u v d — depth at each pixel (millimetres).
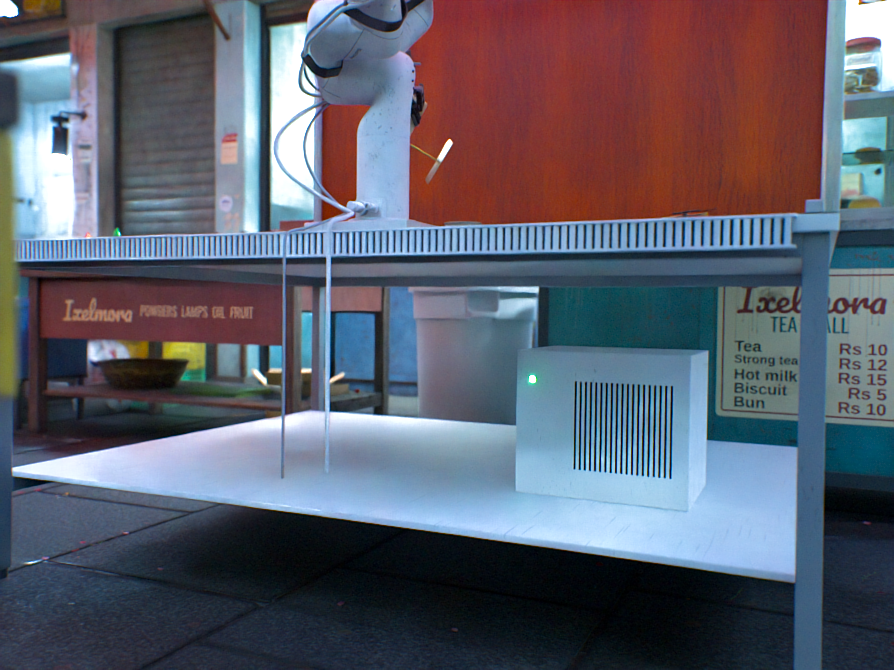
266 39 5026
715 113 2332
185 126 5272
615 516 1436
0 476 1751
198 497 1568
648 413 1504
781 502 1567
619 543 1269
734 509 1503
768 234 1071
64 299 3652
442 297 3235
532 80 2554
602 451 1541
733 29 2309
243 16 4856
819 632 1093
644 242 1139
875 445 2295
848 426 2322
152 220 5402
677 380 1482
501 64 2596
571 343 2653
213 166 5180
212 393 3545
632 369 1515
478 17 2625
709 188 2343
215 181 4973
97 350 4396
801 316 1094
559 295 2666
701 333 2475
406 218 1454
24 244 1645
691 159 2361
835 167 1065
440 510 1460
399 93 1422
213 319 3306
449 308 3223
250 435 2291
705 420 1683
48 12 5475
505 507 1489
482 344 3221
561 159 2521
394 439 2250
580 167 2496
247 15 4873
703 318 2471
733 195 2316
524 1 2560
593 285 2444
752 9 2288
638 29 2417
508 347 3259
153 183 5390
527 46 2559
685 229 1114
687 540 1293
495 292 3215
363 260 1370
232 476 1734
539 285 2514
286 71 5233
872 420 2296
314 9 1330
